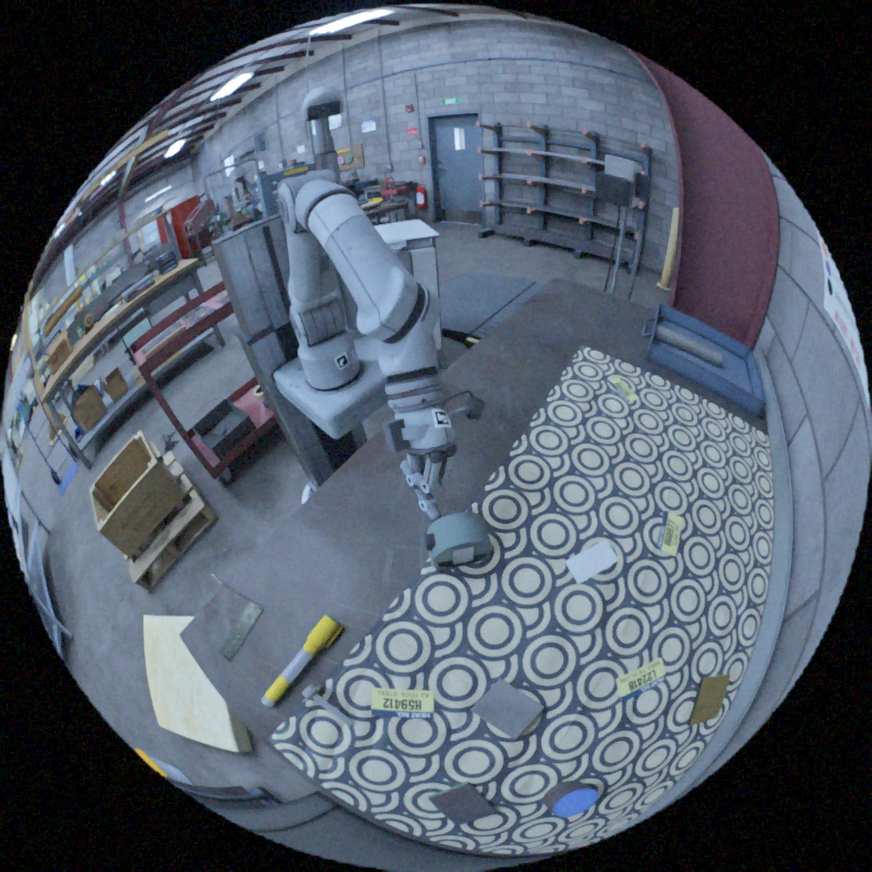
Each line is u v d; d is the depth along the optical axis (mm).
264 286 681
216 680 295
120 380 1979
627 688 275
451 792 204
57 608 736
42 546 1075
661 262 3372
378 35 2000
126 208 5875
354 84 3368
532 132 3075
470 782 220
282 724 267
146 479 1129
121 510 1020
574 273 3244
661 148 2170
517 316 835
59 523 1320
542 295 924
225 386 2212
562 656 322
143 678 784
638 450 517
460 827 162
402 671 326
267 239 620
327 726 273
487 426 577
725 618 296
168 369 2557
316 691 292
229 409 1769
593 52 1158
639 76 1172
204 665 307
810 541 226
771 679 129
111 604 1023
